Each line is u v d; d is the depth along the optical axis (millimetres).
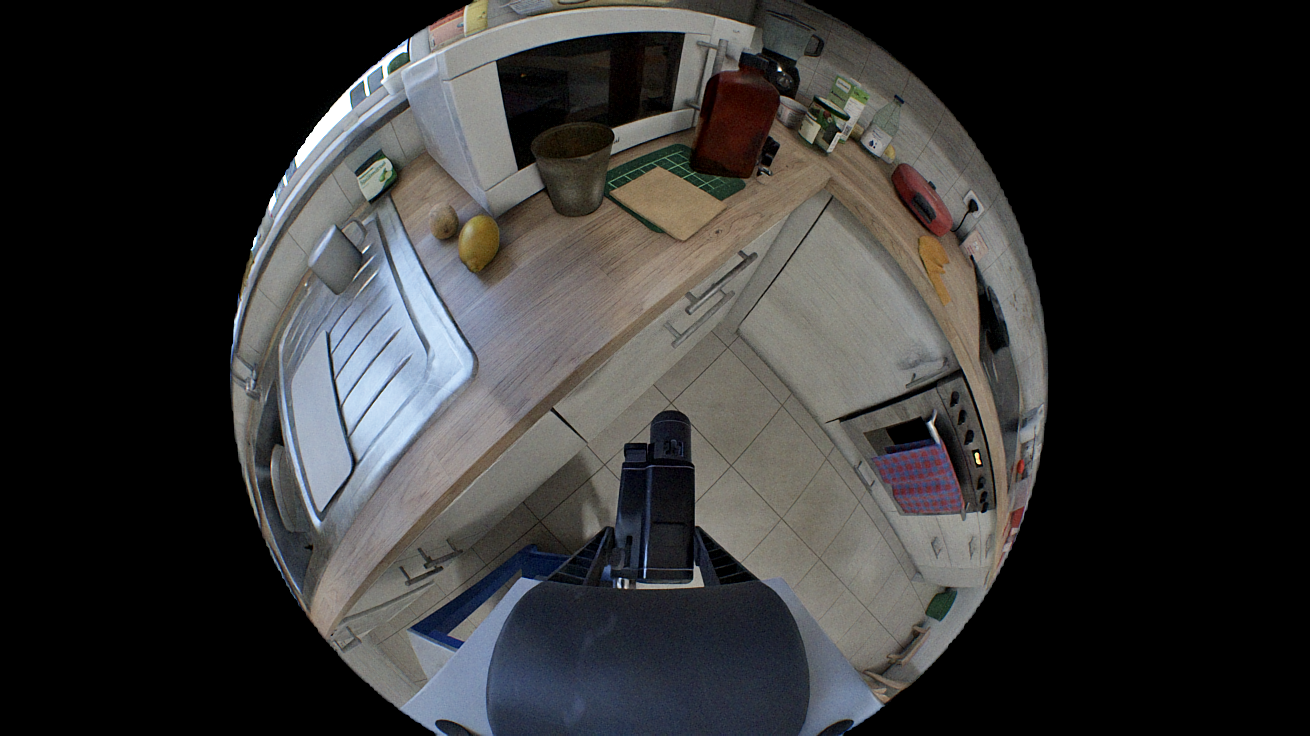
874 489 989
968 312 379
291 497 287
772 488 1141
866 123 511
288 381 240
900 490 720
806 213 576
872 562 1038
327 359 256
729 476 1148
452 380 266
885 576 1006
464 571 956
